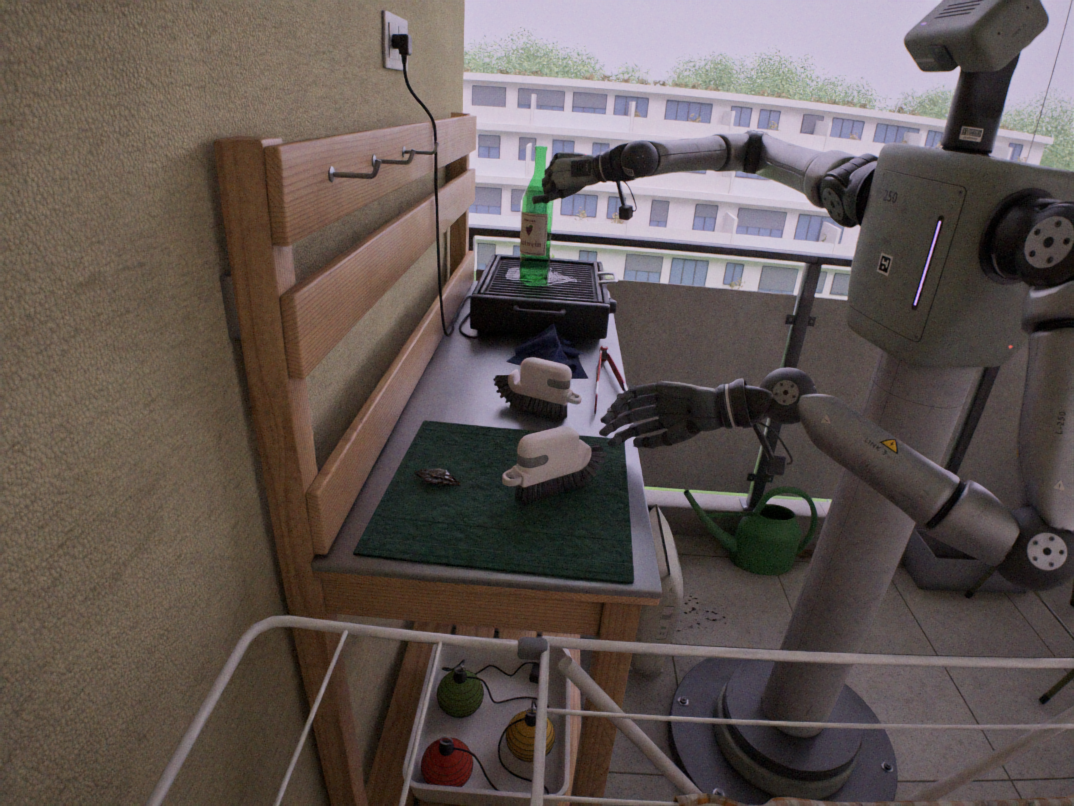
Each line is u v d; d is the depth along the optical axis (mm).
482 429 981
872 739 1421
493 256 1651
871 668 1677
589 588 688
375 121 966
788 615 1851
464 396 1090
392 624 1361
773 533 1943
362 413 827
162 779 402
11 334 330
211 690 471
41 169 338
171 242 477
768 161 1249
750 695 1417
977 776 616
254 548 669
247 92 567
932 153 812
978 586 1910
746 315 1835
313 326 611
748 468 2077
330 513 702
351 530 745
